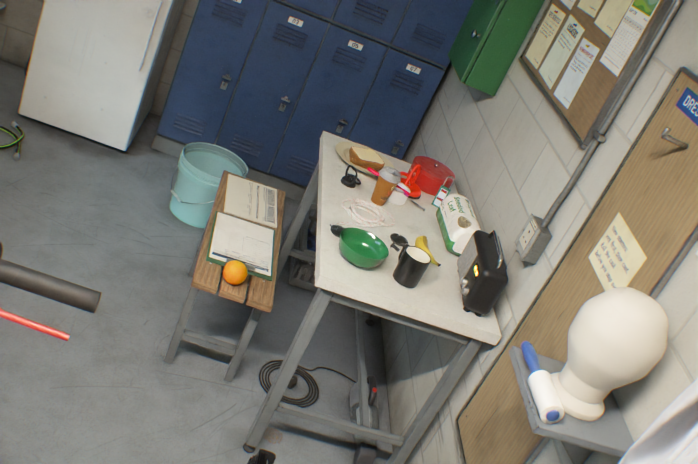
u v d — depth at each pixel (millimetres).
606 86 2025
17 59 3941
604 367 1356
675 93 1687
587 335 1363
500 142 2693
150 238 3156
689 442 1131
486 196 2652
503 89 2841
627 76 1946
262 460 2107
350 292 2059
